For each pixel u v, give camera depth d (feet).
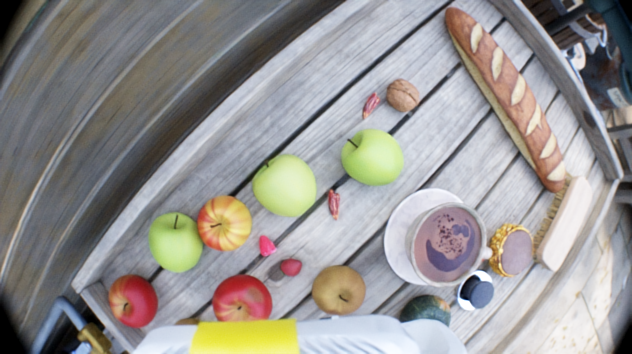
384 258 1.330
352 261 1.330
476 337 1.339
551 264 1.222
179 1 0.754
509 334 1.329
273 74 1.148
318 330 0.279
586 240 1.296
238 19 1.107
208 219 1.103
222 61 1.307
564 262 1.359
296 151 1.325
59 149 0.795
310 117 1.348
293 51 1.153
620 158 4.447
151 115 1.170
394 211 1.280
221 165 1.308
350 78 1.345
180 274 1.284
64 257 1.286
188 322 1.162
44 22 0.399
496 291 1.353
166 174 1.116
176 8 0.771
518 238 1.263
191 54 1.061
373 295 1.323
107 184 1.254
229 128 1.246
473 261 1.102
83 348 0.945
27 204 0.778
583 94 1.245
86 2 0.468
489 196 1.368
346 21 1.209
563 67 1.257
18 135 0.530
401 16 1.368
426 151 1.352
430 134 1.355
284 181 1.094
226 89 1.598
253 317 1.095
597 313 4.309
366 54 1.352
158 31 0.824
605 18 1.123
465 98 1.371
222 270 1.294
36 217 0.835
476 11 1.394
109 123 0.942
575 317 4.264
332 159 1.331
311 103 1.333
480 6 1.398
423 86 1.361
